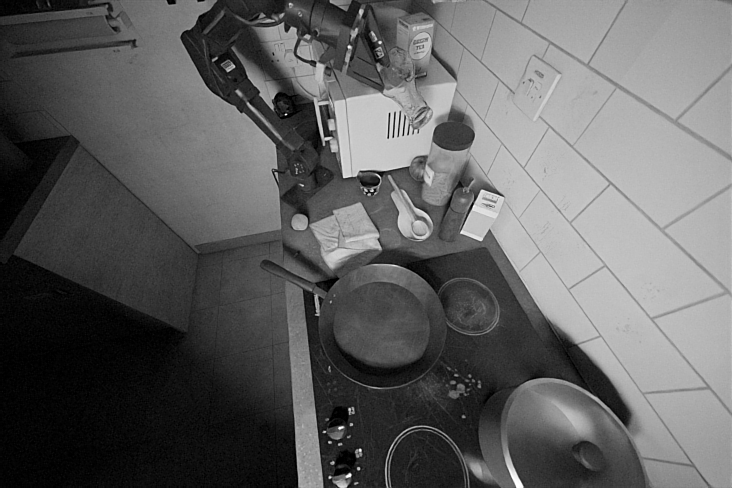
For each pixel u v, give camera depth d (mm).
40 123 996
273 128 671
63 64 880
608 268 440
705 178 307
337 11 436
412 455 467
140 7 812
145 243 1336
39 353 1469
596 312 478
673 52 312
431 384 527
